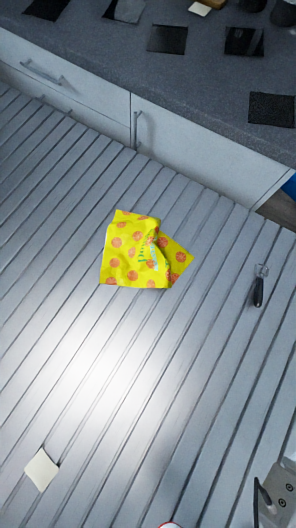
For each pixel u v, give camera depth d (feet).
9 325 1.895
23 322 1.903
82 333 1.880
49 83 2.831
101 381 1.772
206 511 1.540
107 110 2.649
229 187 2.584
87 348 1.845
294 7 2.149
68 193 2.331
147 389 1.756
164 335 1.879
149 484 1.579
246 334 1.883
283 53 2.183
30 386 1.793
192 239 2.181
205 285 2.007
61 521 1.520
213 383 1.771
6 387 1.790
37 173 2.358
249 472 1.605
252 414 1.708
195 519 1.526
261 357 1.829
